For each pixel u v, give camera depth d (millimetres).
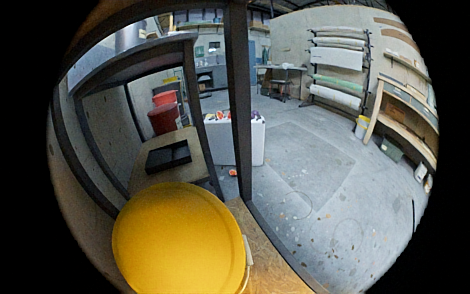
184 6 119
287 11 2901
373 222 304
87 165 176
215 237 137
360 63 873
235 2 139
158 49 222
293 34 1976
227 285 69
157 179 458
